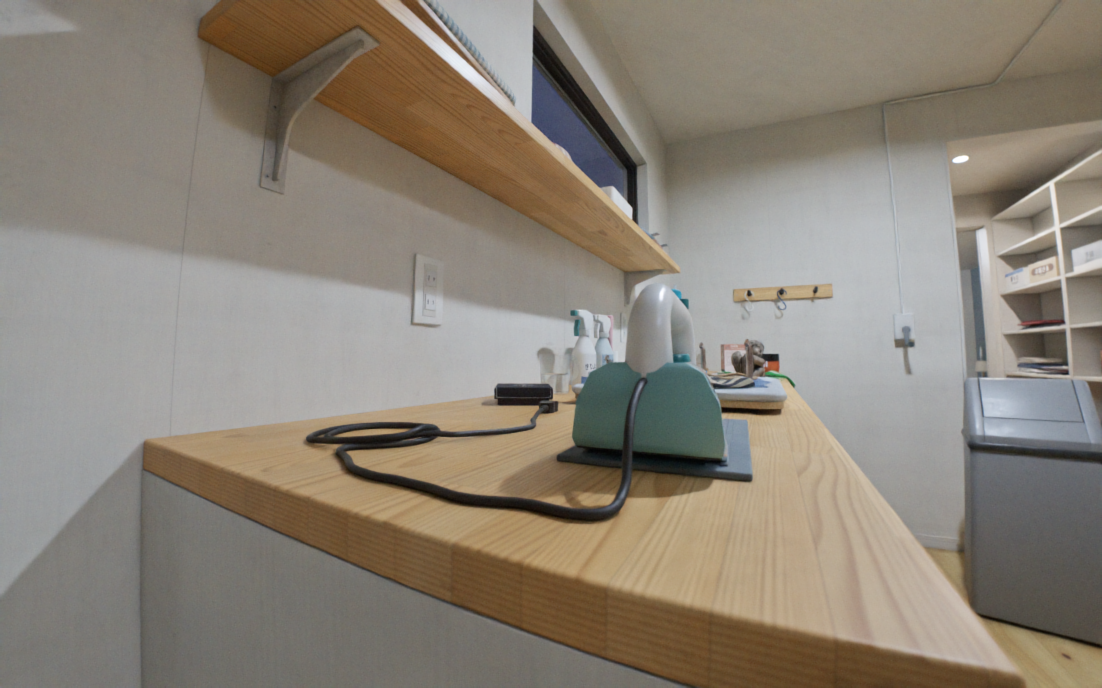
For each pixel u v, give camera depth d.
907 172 2.002
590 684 0.153
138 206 0.379
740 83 1.986
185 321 0.414
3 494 0.292
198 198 0.426
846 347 2.084
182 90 0.411
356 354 0.602
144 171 0.383
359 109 0.573
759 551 0.179
